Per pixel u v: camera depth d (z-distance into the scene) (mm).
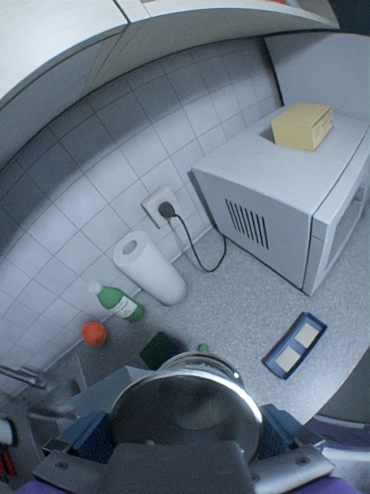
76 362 562
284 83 491
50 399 522
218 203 501
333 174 268
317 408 245
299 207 263
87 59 115
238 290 514
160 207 498
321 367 300
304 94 464
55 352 581
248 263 551
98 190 439
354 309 333
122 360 514
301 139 325
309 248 309
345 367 269
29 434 377
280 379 329
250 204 376
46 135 311
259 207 356
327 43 237
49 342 548
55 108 225
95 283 465
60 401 555
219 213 543
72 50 79
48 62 72
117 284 601
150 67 343
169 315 554
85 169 398
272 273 499
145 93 376
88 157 388
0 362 446
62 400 557
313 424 375
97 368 524
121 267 427
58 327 545
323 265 322
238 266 560
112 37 93
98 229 486
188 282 600
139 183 488
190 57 367
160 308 582
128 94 358
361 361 726
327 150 309
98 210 462
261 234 421
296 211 271
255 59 444
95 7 57
